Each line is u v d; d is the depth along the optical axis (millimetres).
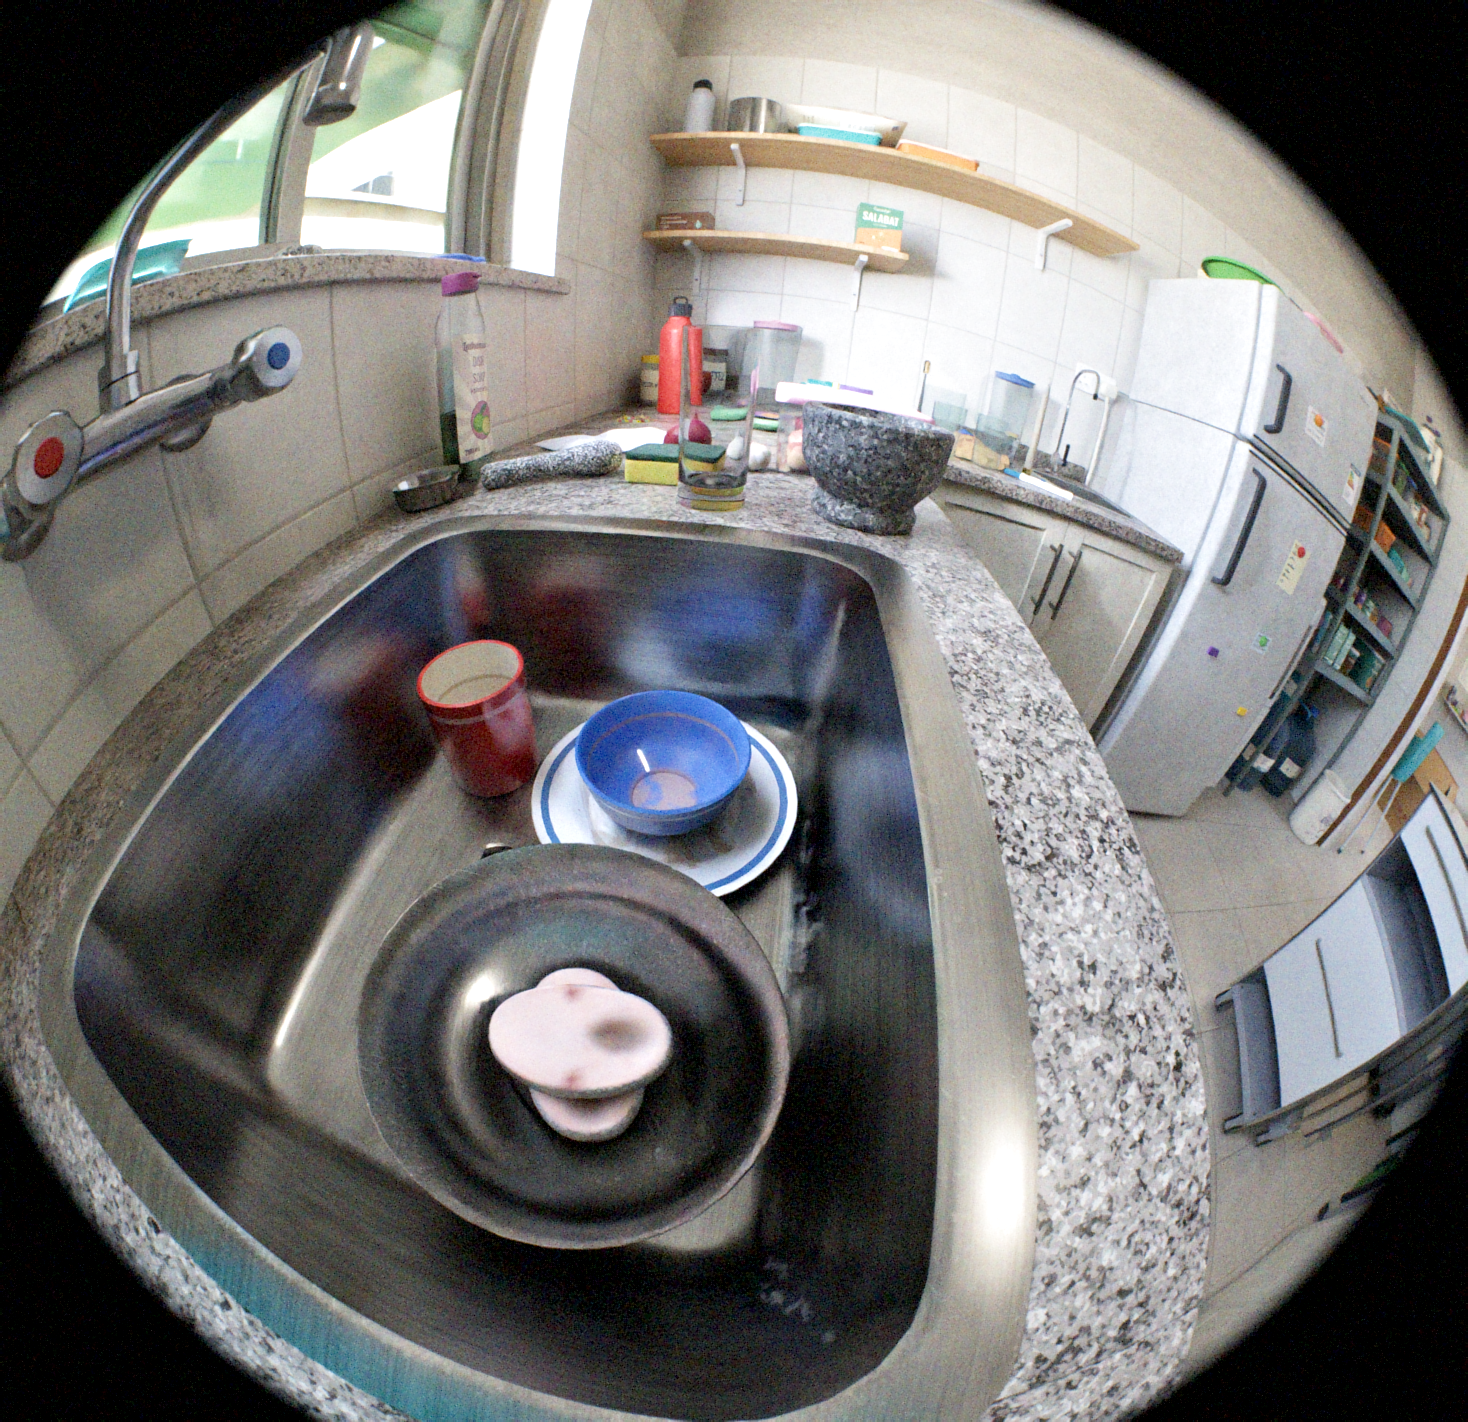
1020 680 248
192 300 96
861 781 266
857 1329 61
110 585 138
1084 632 959
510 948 260
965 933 137
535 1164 173
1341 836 1194
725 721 369
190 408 128
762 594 374
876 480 351
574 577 383
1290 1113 349
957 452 895
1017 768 196
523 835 348
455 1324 50
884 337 1033
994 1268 59
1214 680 904
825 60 384
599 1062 192
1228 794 1377
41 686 89
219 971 162
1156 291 618
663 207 827
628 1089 191
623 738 382
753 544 351
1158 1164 69
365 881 294
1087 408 1008
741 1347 70
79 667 122
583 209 537
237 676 204
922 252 830
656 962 267
